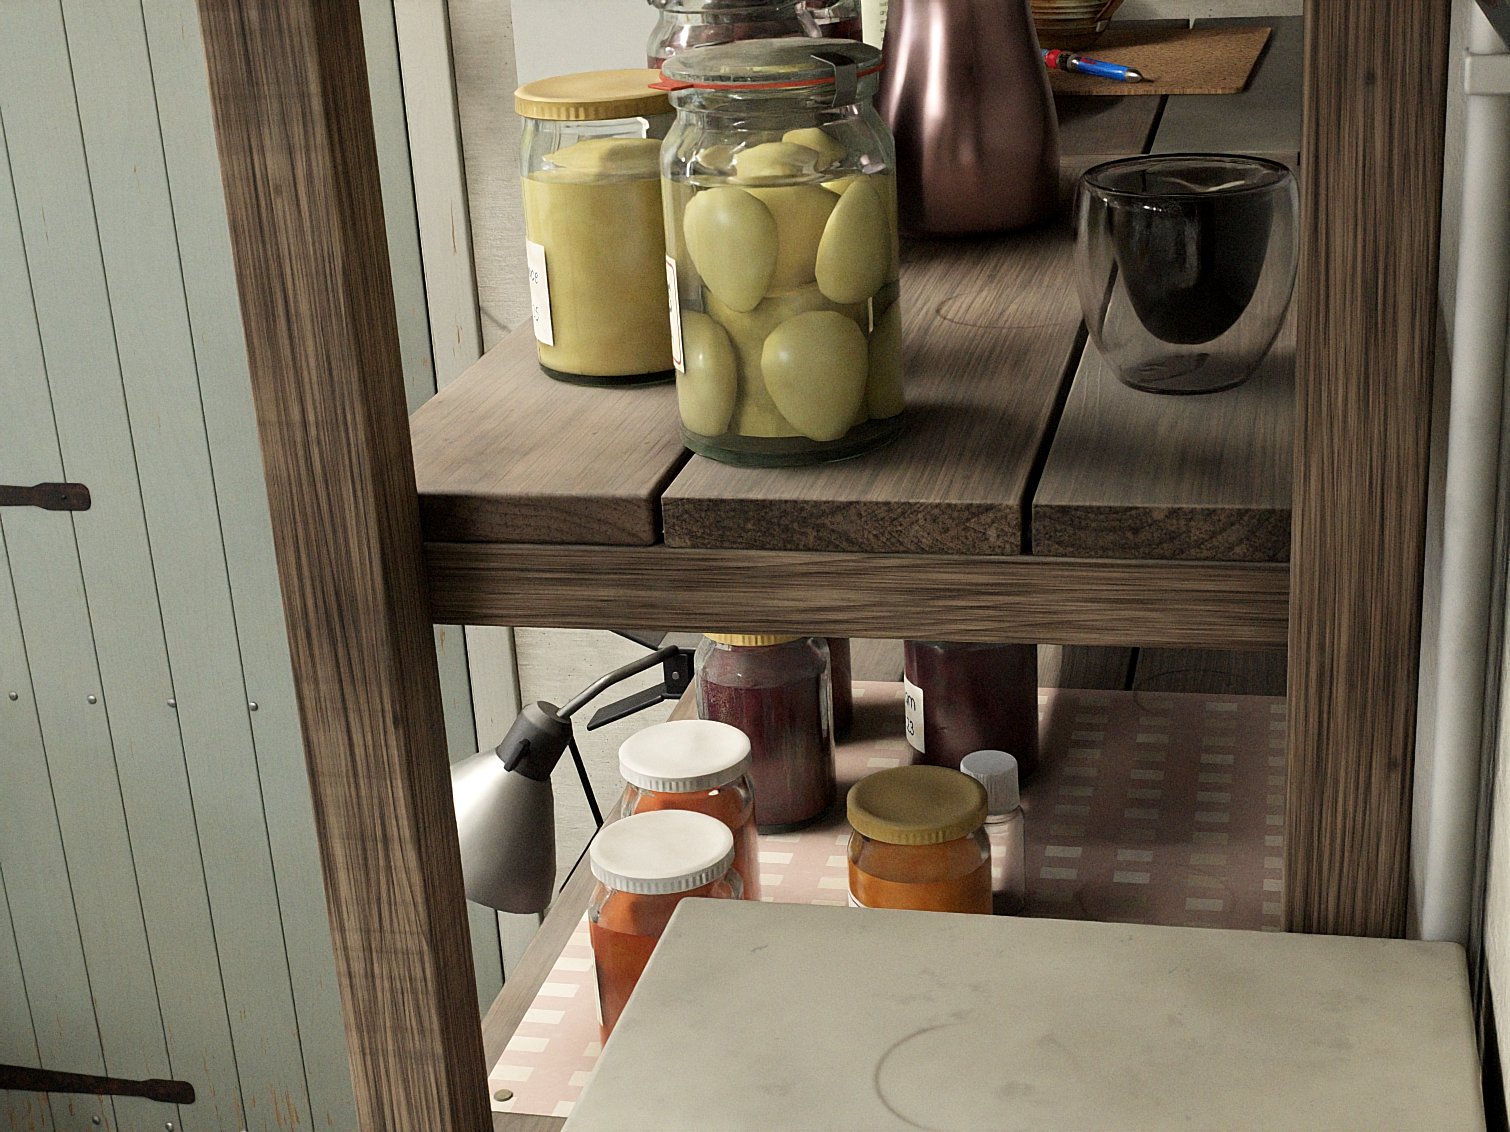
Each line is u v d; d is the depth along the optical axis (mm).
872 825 1042
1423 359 748
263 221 823
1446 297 1062
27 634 2662
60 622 2646
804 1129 703
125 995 2828
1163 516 835
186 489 2542
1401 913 823
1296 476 773
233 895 2734
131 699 2663
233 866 2718
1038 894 1192
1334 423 762
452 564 909
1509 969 710
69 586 2625
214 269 2435
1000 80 1228
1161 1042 736
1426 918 799
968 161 1233
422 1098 954
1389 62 716
